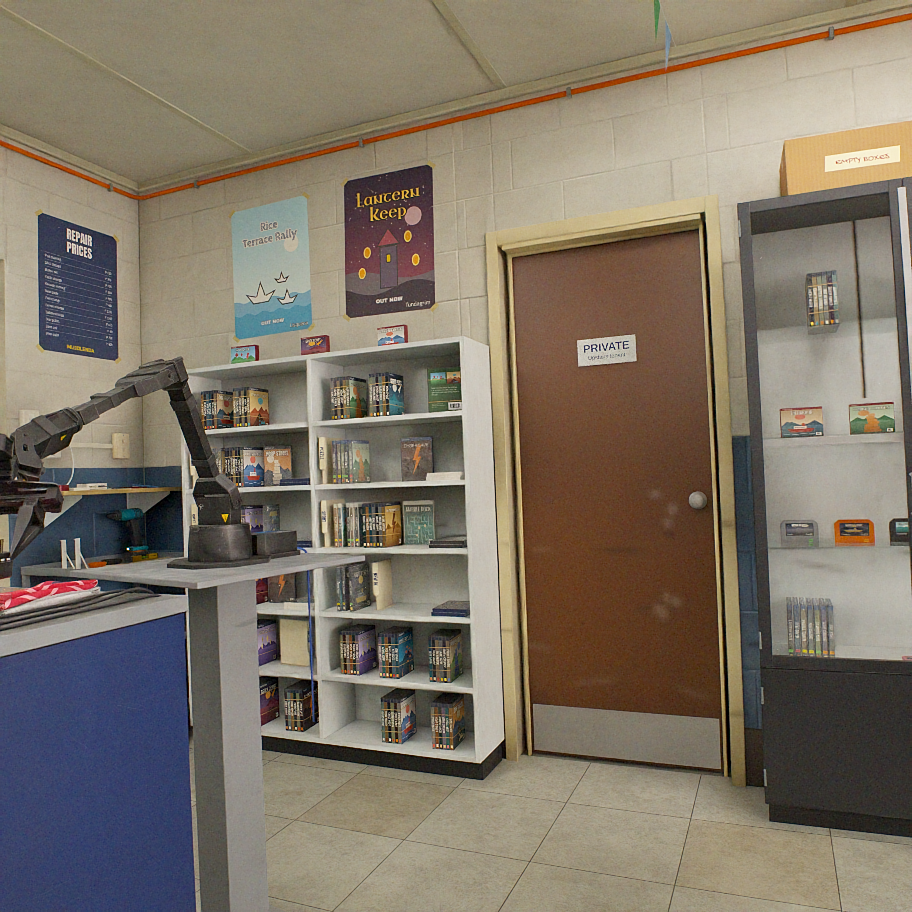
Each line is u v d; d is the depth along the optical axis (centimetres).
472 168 292.1
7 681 87.5
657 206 262.3
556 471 285.1
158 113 292.2
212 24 236.3
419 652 297.0
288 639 306.6
